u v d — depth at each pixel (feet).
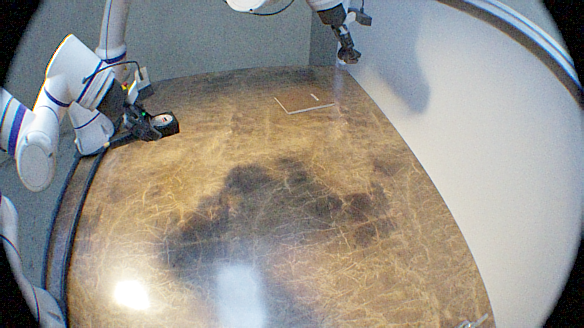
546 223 0.771
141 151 2.490
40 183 0.633
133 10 5.041
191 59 6.796
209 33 6.358
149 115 1.679
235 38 6.655
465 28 1.382
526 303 0.732
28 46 2.974
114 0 1.632
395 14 2.362
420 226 1.882
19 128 0.458
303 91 3.420
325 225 1.910
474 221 1.636
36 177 0.600
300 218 1.954
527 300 0.736
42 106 0.714
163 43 6.170
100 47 2.054
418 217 1.952
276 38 6.898
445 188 2.060
